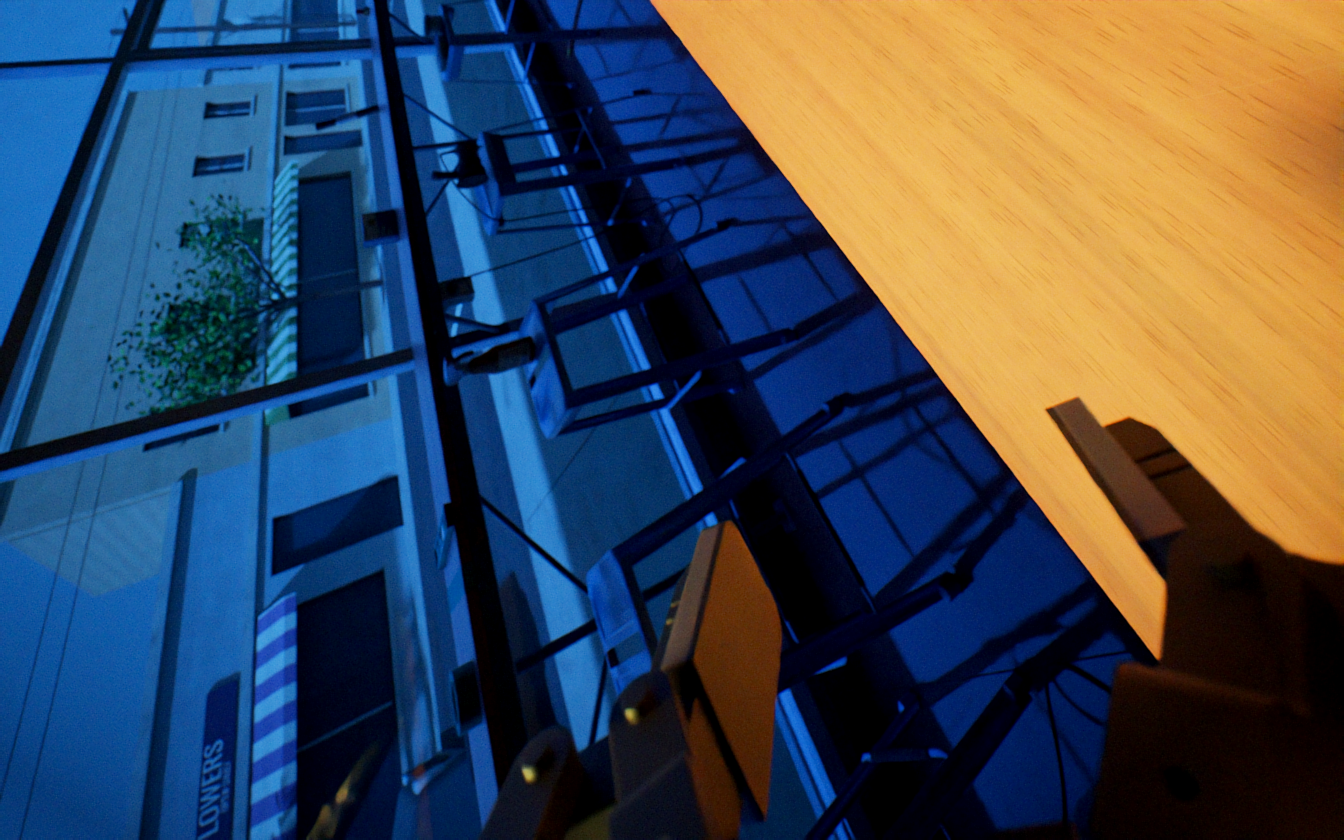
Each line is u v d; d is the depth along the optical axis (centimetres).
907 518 132.7
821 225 156.8
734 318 191.6
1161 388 17.0
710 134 202.5
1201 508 7.1
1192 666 5.3
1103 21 18.4
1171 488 7.6
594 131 290.1
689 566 11.6
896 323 135.5
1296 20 14.5
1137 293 17.6
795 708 141.2
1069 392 19.3
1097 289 18.6
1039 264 20.2
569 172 276.1
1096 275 18.6
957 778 97.3
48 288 182.9
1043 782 105.4
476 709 109.5
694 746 7.7
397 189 212.5
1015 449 20.9
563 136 293.9
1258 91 15.1
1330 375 13.9
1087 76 18.8
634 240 250.4
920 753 104.9
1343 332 13.7
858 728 138.9
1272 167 14.9
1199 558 6.0
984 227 22.0
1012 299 21.0
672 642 9.3
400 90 251.2
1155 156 17.2
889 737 122.6
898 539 134.8
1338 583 5.6
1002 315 21.4
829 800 131.0
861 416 144.8
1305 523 14.3
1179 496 7.4
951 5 23.1
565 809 7.7
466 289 184.1
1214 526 6.3
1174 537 6.6
